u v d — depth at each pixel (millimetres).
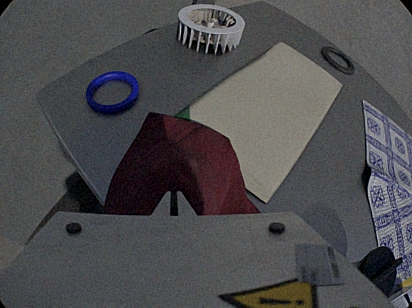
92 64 342
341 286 50
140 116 305
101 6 464
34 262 52
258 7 536
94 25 494
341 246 257
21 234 628
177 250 72
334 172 310
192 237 81
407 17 326
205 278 59
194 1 2276
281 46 420
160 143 273
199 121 304
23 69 377
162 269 62
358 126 369
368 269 178
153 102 319
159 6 648
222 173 250
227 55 396
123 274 57
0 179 456
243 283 57
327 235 262
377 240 263
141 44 381
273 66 389
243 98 337
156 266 63
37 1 298
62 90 308
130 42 381
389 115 416
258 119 323
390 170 330
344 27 484
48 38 391
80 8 412
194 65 369
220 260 67
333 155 324
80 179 849
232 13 404
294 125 330
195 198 200
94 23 488
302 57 416
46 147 597
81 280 51
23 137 489
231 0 680
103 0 454
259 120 322
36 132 529
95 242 71
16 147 477
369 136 359
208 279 58
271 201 274
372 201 294
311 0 498
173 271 61
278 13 540
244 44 424
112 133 286
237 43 414
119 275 57
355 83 439
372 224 278
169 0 663
